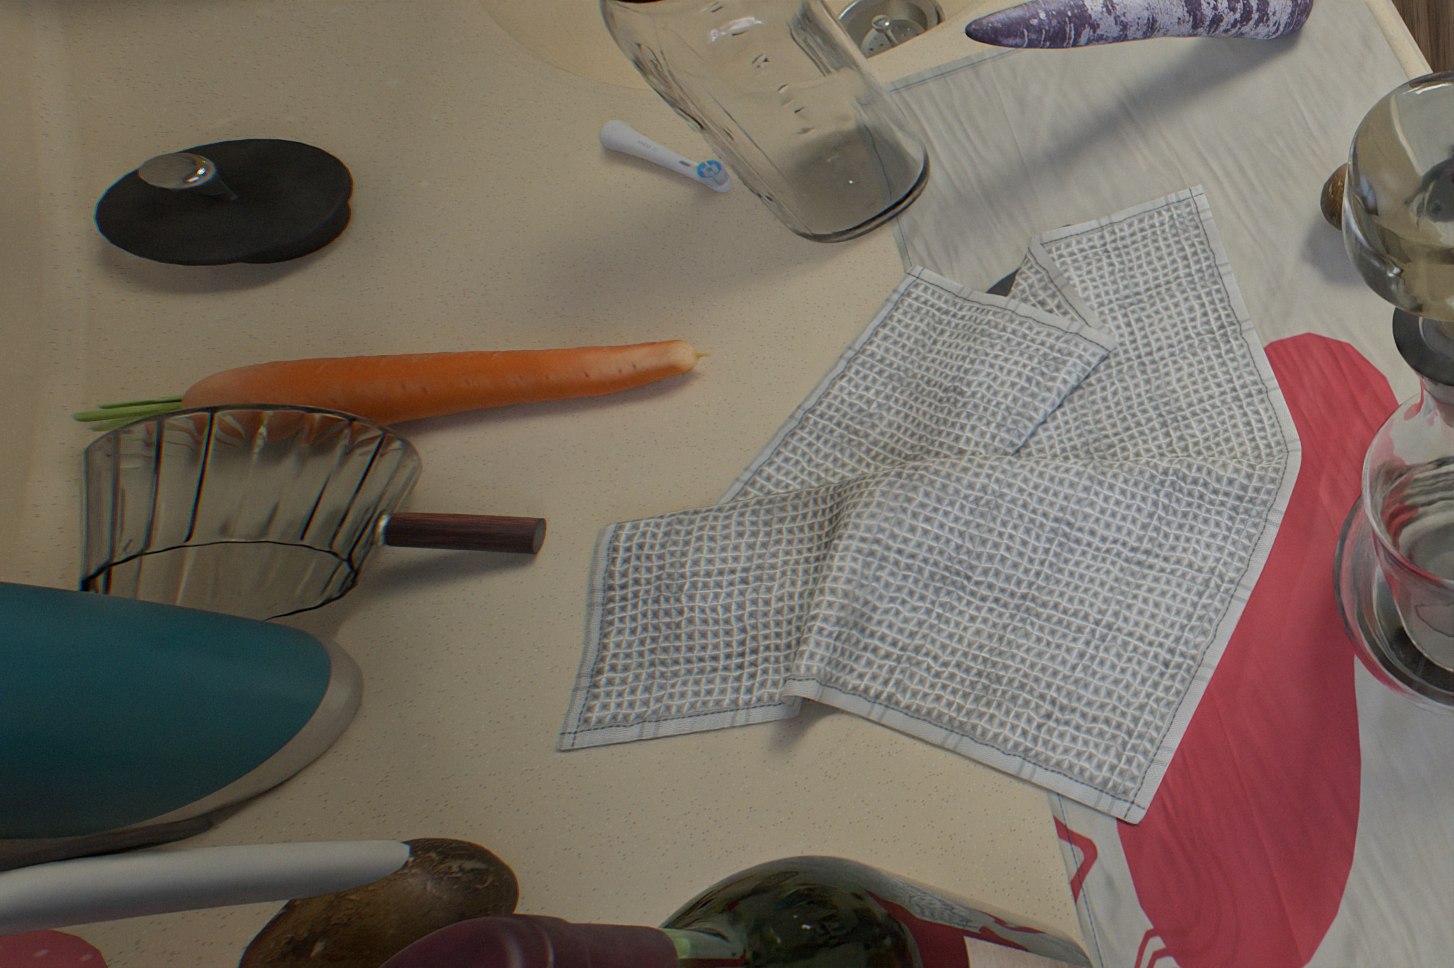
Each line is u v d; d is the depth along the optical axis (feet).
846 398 2.124
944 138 2.391
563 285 2.286
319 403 2.079
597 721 1.889
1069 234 2.249
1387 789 1.758
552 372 2.103
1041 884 1.737
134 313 2.295
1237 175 2.302
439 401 2.104
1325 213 2.115
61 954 1.788
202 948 1.809
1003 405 2.047
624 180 2.394
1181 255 2.215
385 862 1.460
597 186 2.390
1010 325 2.117
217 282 2.321
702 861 1.789
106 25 2.596
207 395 2.074
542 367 2.103
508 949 0.805
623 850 1.806
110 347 2.264
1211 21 2.245
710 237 2.317
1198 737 1.812
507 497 2.088
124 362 2.249
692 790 1.837
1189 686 1.841
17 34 2.547
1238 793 1.771
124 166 2.443
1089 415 2.072
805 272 2.266
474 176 2.416
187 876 1.311
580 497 2.079
